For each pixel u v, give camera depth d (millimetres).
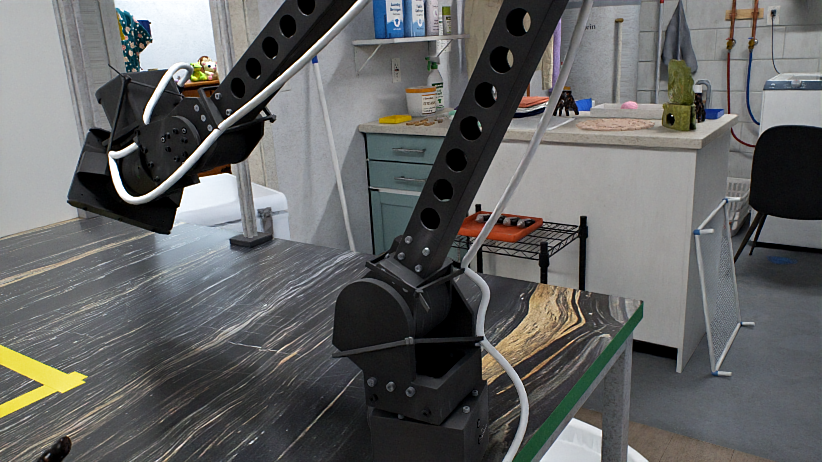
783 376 2475
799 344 2707
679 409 2300
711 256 2754
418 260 541
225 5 1185
